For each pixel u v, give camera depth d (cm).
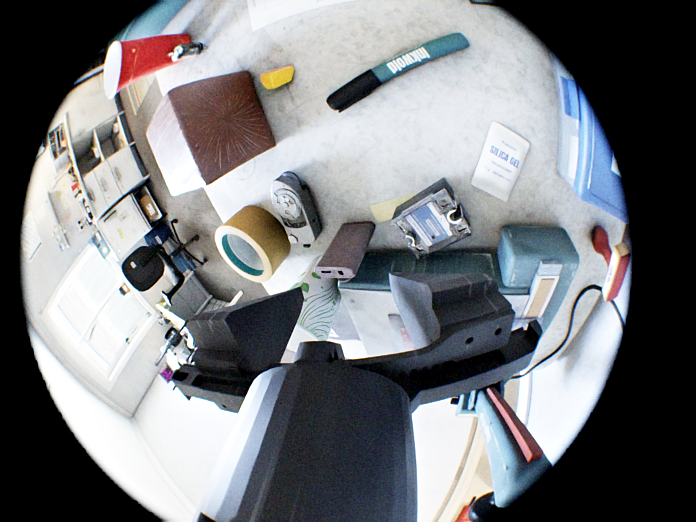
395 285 12.7
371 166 19.0
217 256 208.0
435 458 76.1
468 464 63.4
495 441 9.6
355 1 8.0
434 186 16.7
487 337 5.8
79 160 105.6
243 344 9.3
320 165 21.0
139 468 65.5
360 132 17.2
